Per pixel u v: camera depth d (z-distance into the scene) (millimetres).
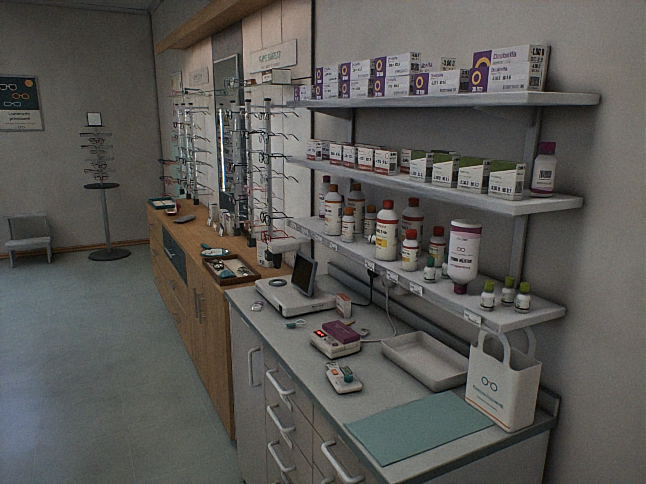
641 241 872
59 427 2411
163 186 5713
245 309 1641
